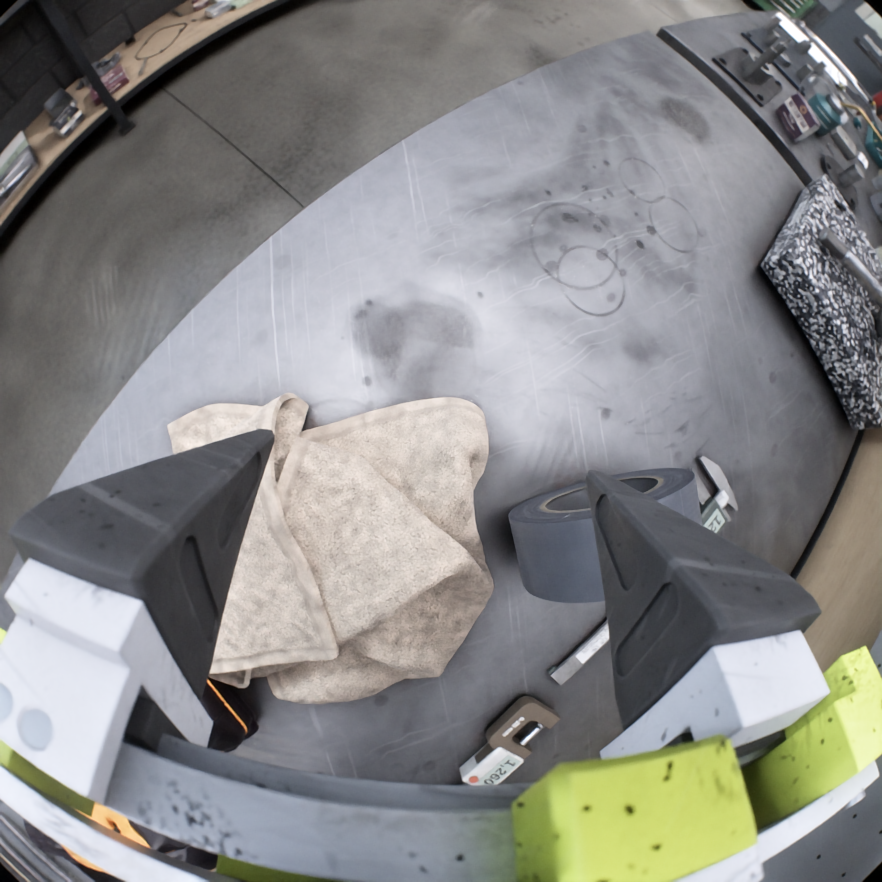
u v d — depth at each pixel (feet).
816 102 1.239
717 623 0.164
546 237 1.135
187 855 0.330
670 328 1.174
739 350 1.208
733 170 1.260
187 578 0.191
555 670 1.074
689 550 0.225
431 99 4.184
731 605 0.171
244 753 0.978
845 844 0.270
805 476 1.238
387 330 1.074
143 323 3.731
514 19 4.416
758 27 1.487
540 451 1.109
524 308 1.118
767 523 1.204
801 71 1.379
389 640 0.926
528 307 1.120
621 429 1.140
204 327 1.017
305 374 1.046
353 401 1.058
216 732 0.787
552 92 1.169
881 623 0.734
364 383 1.063
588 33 4.570
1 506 3.375
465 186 1.113
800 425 1.240
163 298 3.766
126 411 0.981
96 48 2.759
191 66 3.816
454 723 1.057
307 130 3.997
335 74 4.057
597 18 4.635
